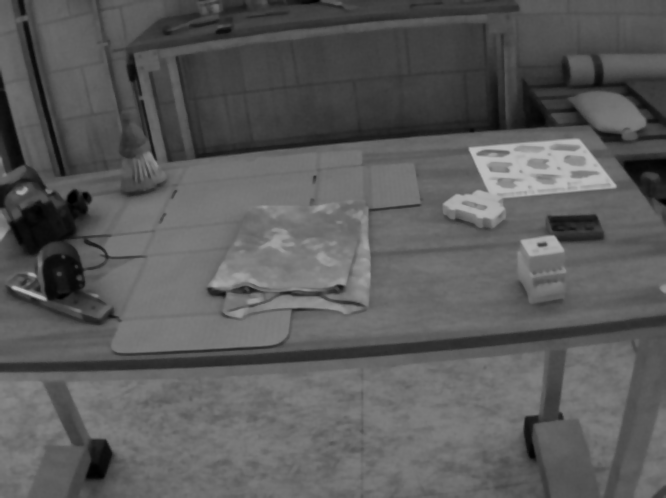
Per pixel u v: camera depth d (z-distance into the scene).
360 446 1.724
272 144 2.957
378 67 2.763
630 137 2.023
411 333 0.804
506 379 1.856
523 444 1.641
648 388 0.856
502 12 2.172
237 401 1.928
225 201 1.157
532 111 2.643
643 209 0.971
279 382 1.977
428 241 0.973
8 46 2.756
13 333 0.902
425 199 1.080
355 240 0.974
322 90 2.825
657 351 0.824
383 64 2.755
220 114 2.898
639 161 2.282
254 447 1.765
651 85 2.391
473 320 0.808
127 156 1.208
